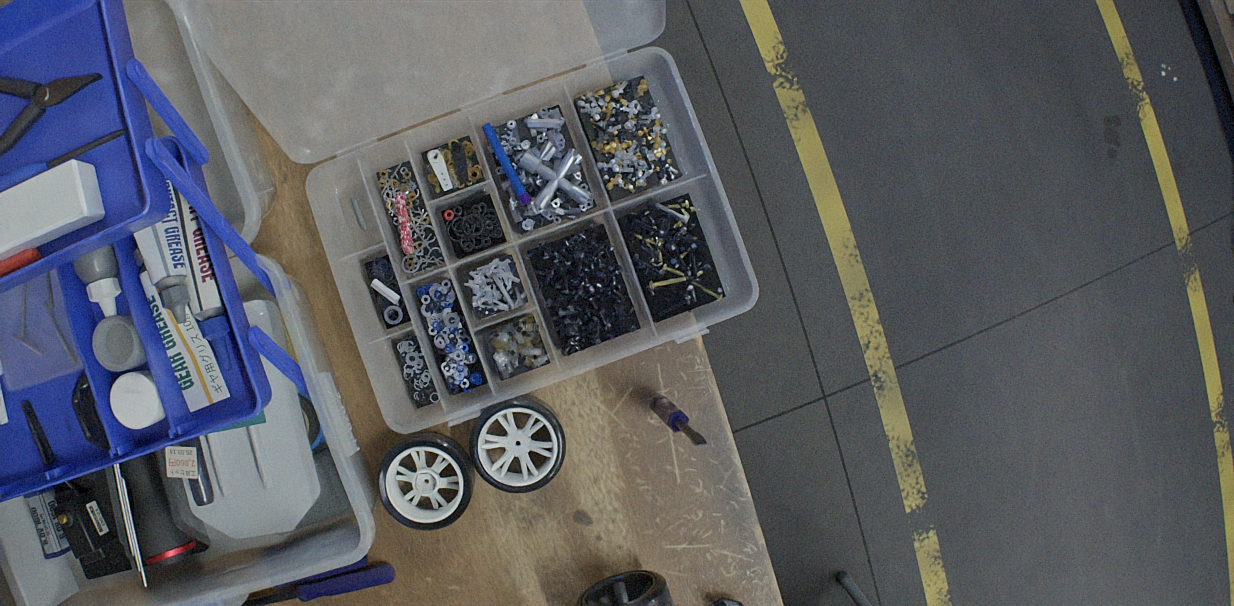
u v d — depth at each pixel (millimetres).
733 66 1262
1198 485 1244
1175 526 1242
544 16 497
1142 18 1267
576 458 490
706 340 1251
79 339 368
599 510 490
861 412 1248
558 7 497
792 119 1260
